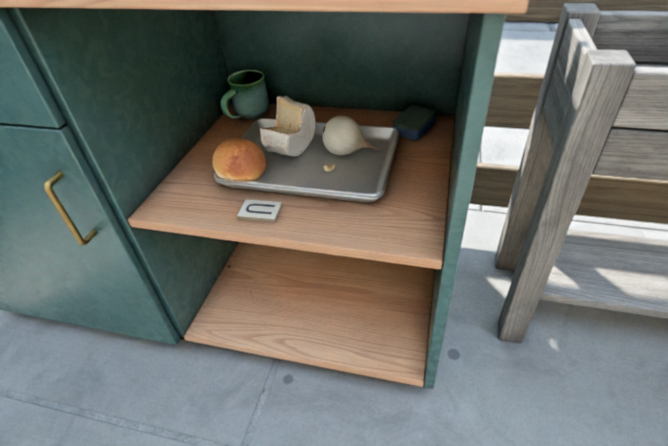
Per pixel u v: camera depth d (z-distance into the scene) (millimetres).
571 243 1084
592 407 934
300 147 893
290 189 783
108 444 932
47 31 587
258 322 1041
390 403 965
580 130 675
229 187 839
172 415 972
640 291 962
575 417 920
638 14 787
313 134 914
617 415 918
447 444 894
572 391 963
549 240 831
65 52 618
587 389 964
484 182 1219
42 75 604
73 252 860
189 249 1002
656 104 628
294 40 982
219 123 1039
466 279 1221
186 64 905
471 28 662
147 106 802
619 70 606
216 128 1021
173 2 468
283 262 1186
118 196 756
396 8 418
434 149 900
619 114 649
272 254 1212
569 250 1066
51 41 595
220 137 988
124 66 734
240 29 996
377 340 985
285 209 779
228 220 765
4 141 687
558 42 824
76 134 665
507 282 1205
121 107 738
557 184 747
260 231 738
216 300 1099
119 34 714
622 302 943
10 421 983
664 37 799
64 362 1091
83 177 699
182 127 918
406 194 792
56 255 883
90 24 655
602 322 1091
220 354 1083
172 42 852
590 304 957
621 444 875
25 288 1018
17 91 610
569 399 950
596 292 966
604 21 805
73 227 738
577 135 682
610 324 1086
